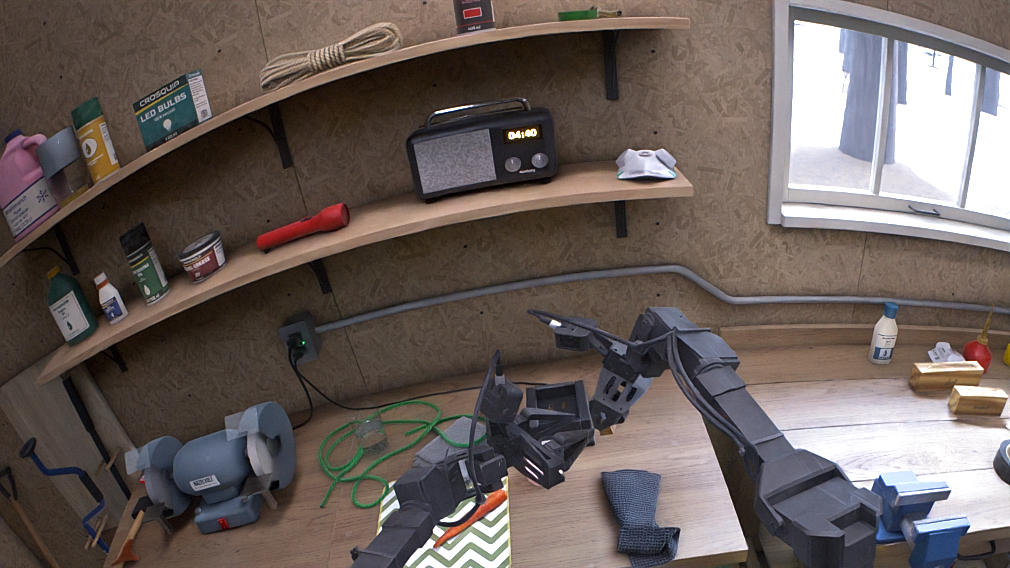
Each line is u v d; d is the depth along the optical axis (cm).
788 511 56.9
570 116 91.2
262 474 107.3
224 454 105.0
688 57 81.4
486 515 112.7
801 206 115.7
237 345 118.5
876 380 134.6
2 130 43.0
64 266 81.0
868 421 125.7
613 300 129.9
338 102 78.0
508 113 81.5
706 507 111.2
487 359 138.5
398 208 92.9
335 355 128.6
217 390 127.0
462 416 129.6
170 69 56.3
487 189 93.4
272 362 125.4
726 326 139.0
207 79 62.4
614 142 97.3
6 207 51.5
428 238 109.4
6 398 98.6
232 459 106.1
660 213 112.4
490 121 79.8
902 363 139.0
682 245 119.5
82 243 79.0
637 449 120.9
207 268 87.3
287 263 86.5
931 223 115.0
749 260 123.8
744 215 113.9
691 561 105.9
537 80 83.4
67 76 43.5
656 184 89.0
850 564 54.8
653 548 104.4
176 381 120.7
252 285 107.0
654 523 106.9
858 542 53.8
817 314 137.5
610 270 121.8
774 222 114.4
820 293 132.2
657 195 89.2
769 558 183.5
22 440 114.0
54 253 76.7
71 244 77.6
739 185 107.5
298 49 64.9
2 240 64.9
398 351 131.8
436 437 125.2
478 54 76.4
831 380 135.0
